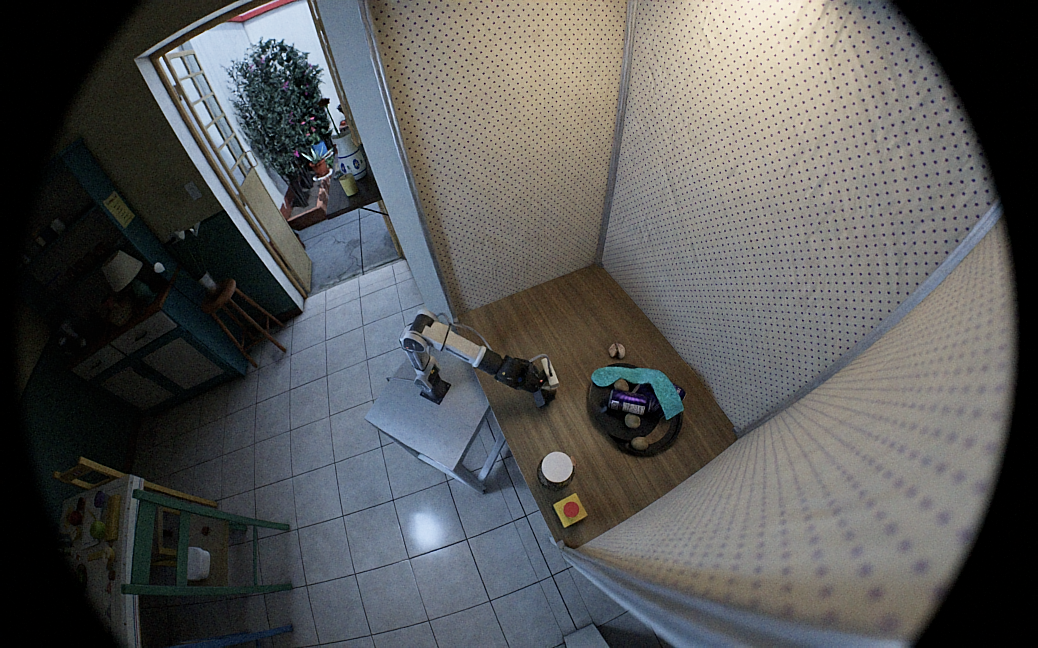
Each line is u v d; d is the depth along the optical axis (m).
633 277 1.139
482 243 0.999
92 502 0.681
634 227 1.014
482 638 1.083
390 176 0.782
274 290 2.040
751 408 0.786
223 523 0.983
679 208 0.791
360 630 1.086
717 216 0.682
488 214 0.923
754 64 0.407
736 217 0.630
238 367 1.913
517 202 0.933
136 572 0.492
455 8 0.465
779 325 0.620
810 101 0.353
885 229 0.326
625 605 0.195
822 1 0.232
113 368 1.275
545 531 1.364
